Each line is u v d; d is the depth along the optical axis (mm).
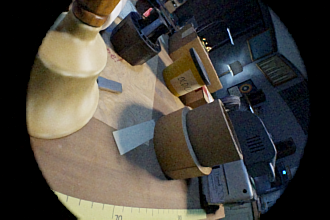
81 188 79
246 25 2142
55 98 60
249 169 222
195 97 334
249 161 203
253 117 244
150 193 129
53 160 71
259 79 2436
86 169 88
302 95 1713
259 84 2376
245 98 2286
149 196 126
